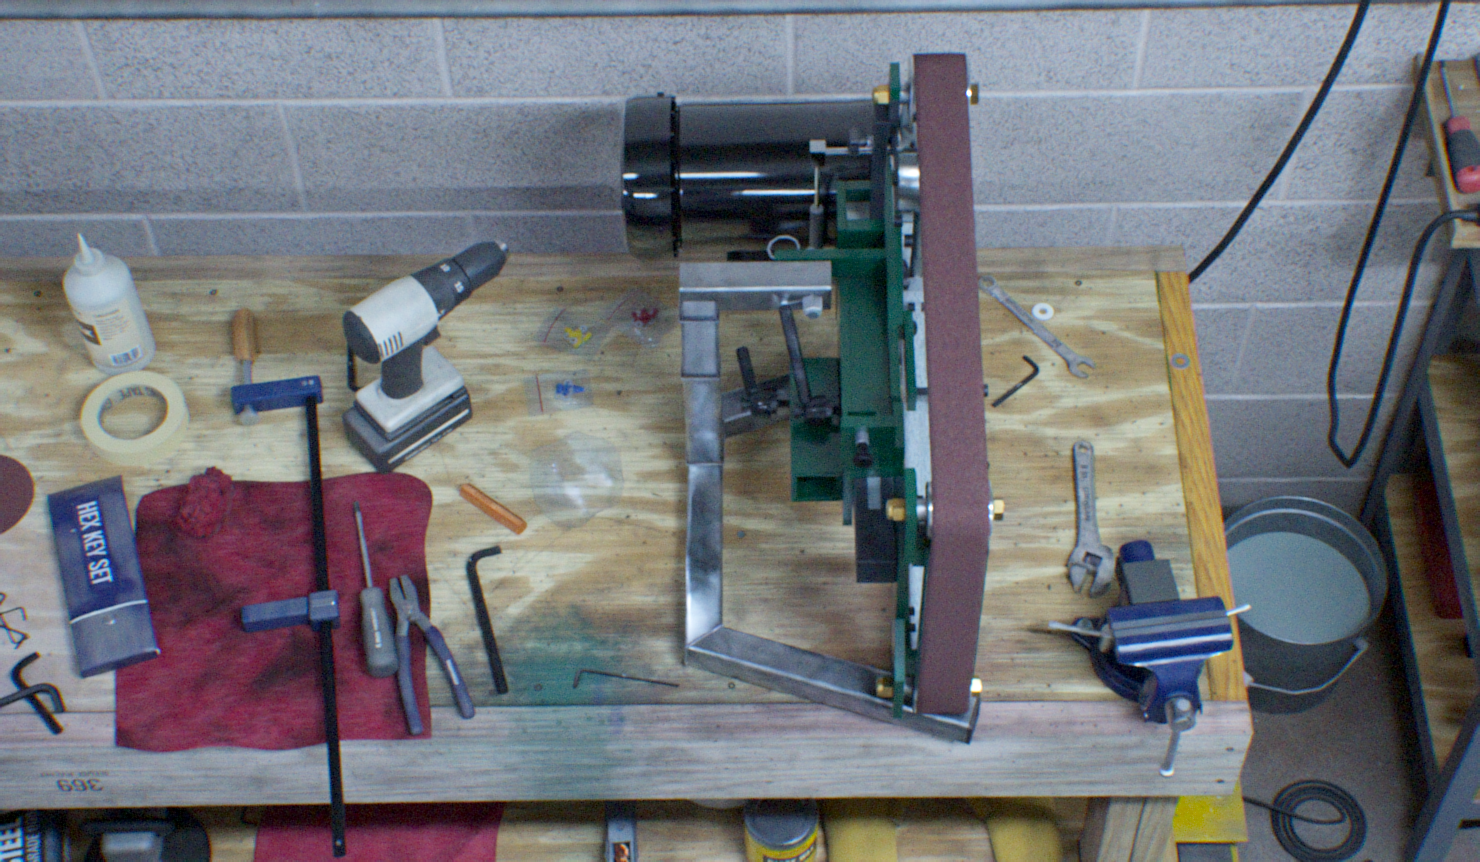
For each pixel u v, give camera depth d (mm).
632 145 2544
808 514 2616
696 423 2548
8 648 2537
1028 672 2499
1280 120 2916
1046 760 2505
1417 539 3398
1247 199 3031
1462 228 2683
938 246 2242
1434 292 3183
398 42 2806
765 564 2580
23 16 2732
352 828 2966
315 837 2961
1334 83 2864
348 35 2797
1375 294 3185
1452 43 2813
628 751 2489
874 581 2320
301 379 2698
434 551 2597
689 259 2827
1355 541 3419
